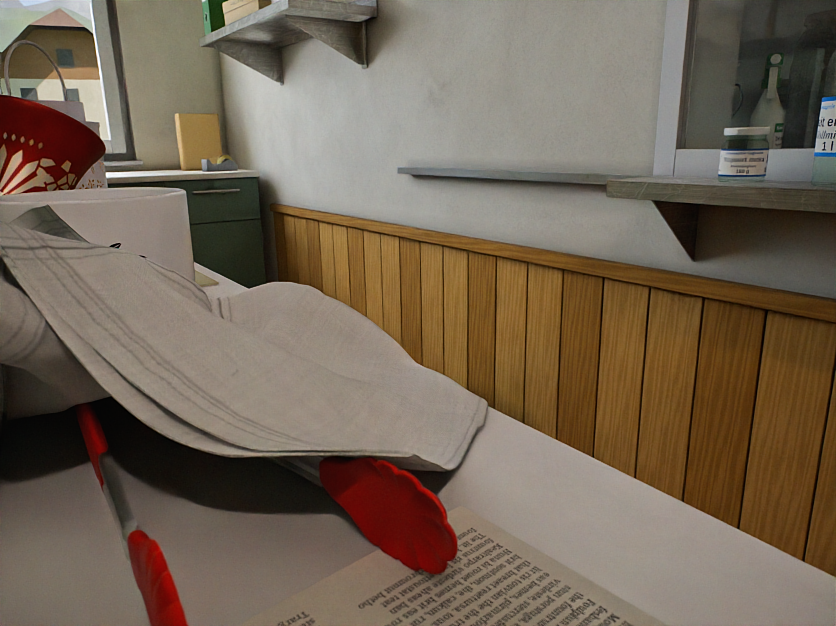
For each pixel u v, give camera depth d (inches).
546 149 58.32
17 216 14.42
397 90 76.39
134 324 8.51
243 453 7.15
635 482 8.57
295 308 13.46
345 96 86.82
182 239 16.57
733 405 46.73
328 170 94.53
